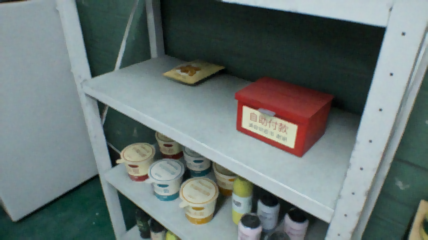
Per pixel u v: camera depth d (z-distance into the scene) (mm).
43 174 1562
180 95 876
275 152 642
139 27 1248
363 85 753
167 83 949
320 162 613
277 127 628
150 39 1152
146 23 1208
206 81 963
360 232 874
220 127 727
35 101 1407
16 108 1349
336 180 567
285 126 613
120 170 1165
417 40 331
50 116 1491
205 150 672
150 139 1562
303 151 616
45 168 1560
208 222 945
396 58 353
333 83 803
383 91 378
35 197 1566
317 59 805
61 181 1661
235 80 970
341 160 618
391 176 797
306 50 815
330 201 521
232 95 877
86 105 1001
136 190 1072
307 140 611
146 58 1302
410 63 345
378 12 347
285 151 645
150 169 1010
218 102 839
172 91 899
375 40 693
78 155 1693
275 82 709
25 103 1374
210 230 925
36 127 1452
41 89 1411
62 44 1419
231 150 647
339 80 789
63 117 1547
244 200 877
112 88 916
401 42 342
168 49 1184
